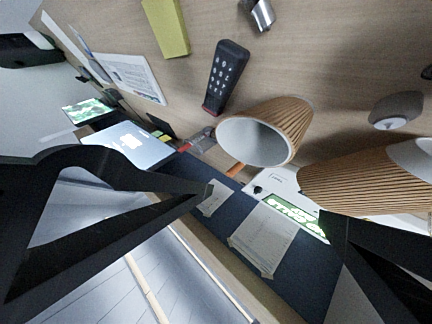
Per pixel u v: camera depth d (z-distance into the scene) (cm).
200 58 18.7
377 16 8.0
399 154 9.7
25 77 83.2
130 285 140.9
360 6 8.1
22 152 110.4
